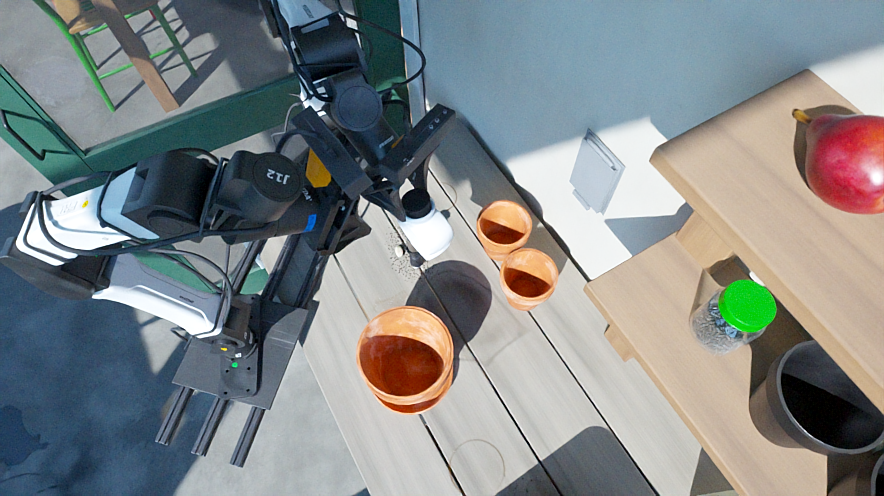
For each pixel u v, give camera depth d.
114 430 1.806
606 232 0.943
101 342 1.961
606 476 0.887
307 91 0.672
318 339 1.013
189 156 0.537
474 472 0.895
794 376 0.560
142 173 0.541
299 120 0.597
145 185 0.520
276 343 0.983
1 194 2.303
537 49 0.854
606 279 0.646
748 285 0.545
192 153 1.356
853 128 0.344
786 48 0.483
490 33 0.980
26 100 1.047
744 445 0.550
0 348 1.955
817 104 0.435
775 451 0.547
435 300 1.048
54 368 1.915
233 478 1.727
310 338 1.015
